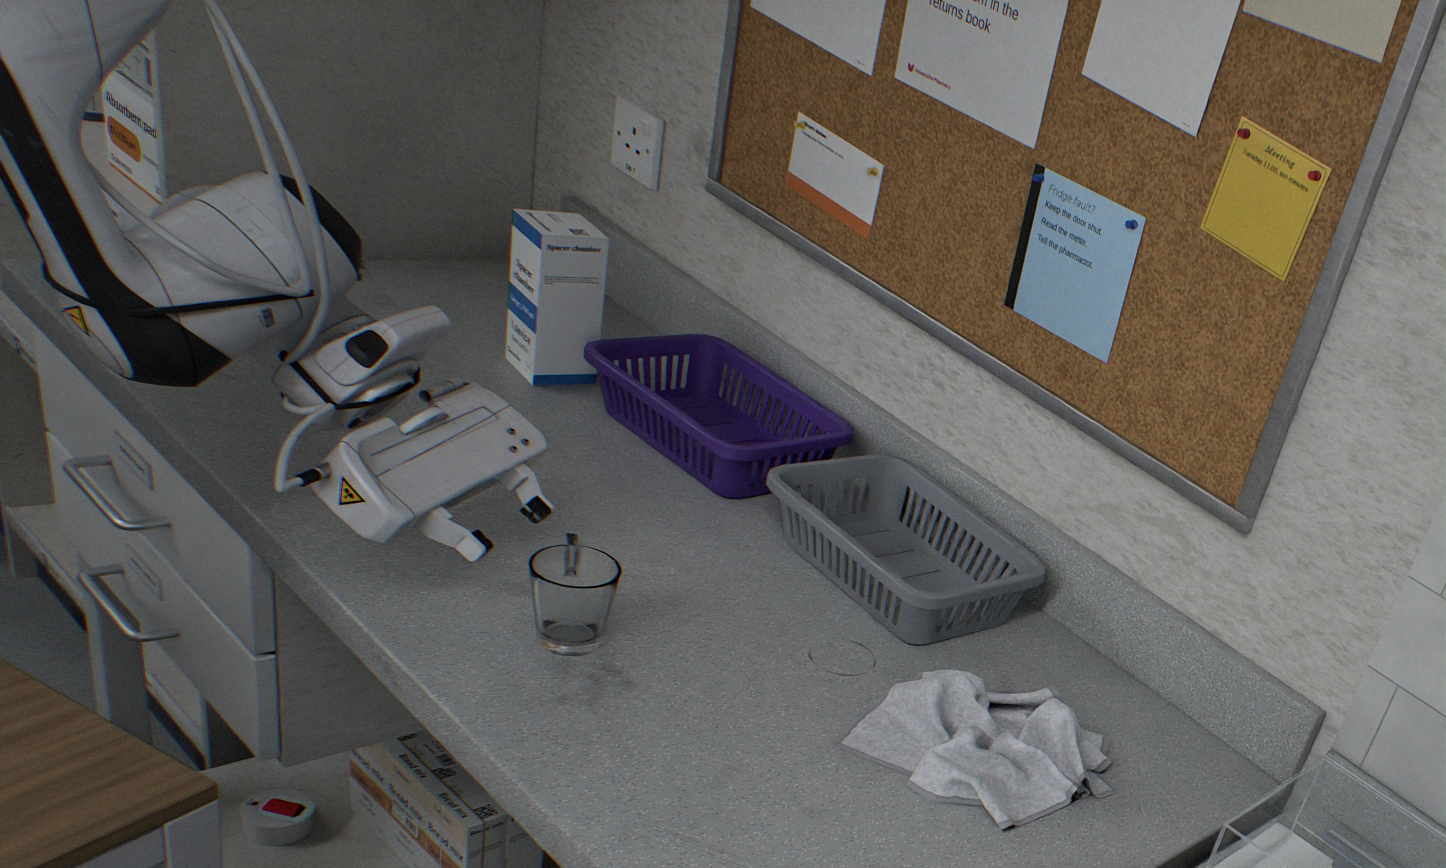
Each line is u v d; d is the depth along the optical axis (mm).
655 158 1627
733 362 1549
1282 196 1146
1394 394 1147
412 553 1145
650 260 1664
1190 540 1314
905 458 1489
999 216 1335
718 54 1528
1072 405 1339
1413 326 1121
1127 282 1262
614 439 1428
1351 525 1204
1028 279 1331
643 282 1684
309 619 1220
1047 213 1296
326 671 1261
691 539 1313
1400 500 1169
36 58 746
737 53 1493
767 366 1586
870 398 1527
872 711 1173
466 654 1059
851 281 1472
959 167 1349
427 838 1690
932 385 1464
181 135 1465
